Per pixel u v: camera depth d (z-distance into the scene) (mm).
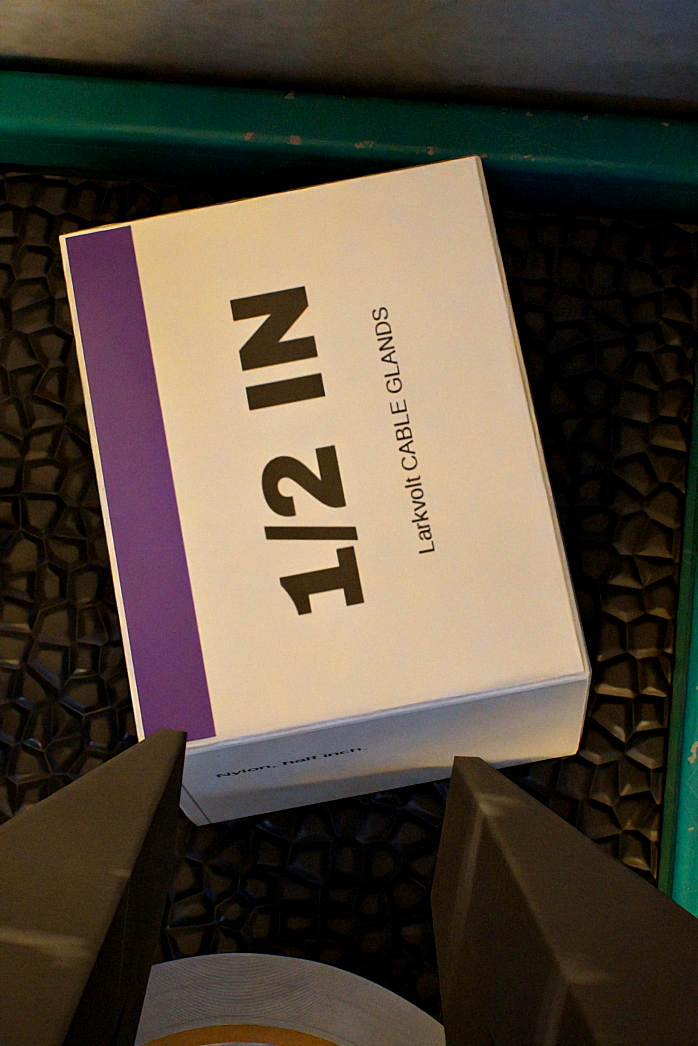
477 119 486
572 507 480
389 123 487
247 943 460
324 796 461
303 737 404
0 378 494
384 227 423
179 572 408
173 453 413
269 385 416
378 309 418
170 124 490
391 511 408
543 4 456
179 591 407
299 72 494
